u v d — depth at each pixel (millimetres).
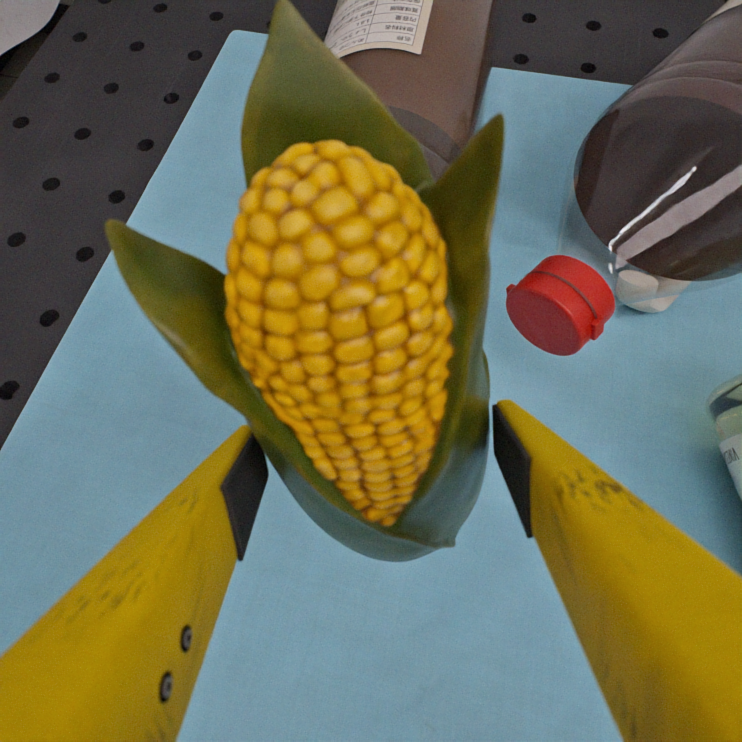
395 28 261
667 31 411
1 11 409
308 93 85
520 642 243
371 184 70
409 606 251
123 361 309
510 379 297
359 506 105
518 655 241
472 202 79
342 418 85
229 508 101
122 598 68
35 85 410
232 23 433
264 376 84
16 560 266
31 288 333
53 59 422
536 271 222
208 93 399
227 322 87
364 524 108
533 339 239
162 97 400
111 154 378
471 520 266
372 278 72
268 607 253
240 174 365
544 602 250
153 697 67
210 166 369
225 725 234
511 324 311
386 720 233
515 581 254
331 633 247
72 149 381
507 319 312
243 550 105
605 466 275
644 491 269
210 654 246
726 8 255
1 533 271
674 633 53
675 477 272
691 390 290
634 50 404
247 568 260
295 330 75
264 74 84
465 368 86
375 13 270
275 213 71
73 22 439
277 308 73
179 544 81
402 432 90
